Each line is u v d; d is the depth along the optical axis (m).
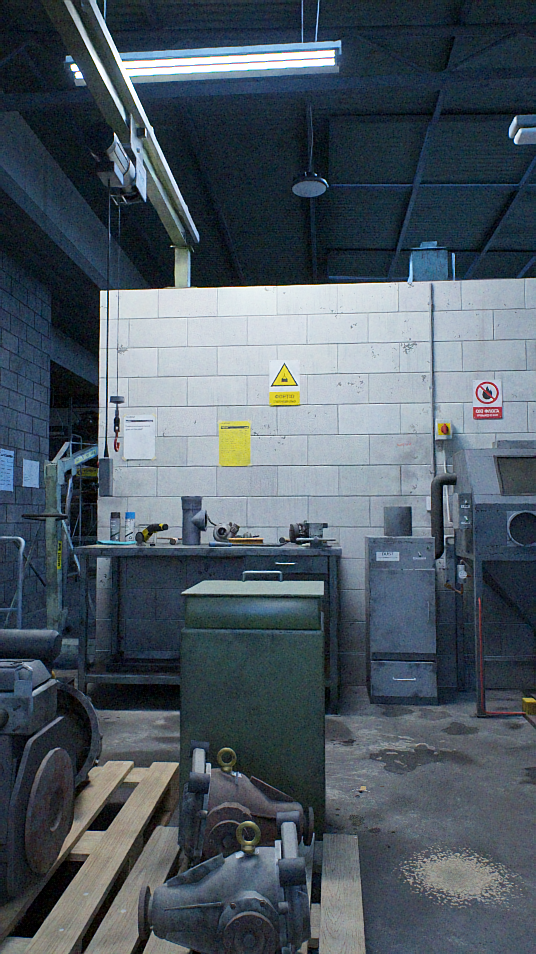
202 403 4.611
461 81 4.642
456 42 4.885
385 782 2.815
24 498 7.641
